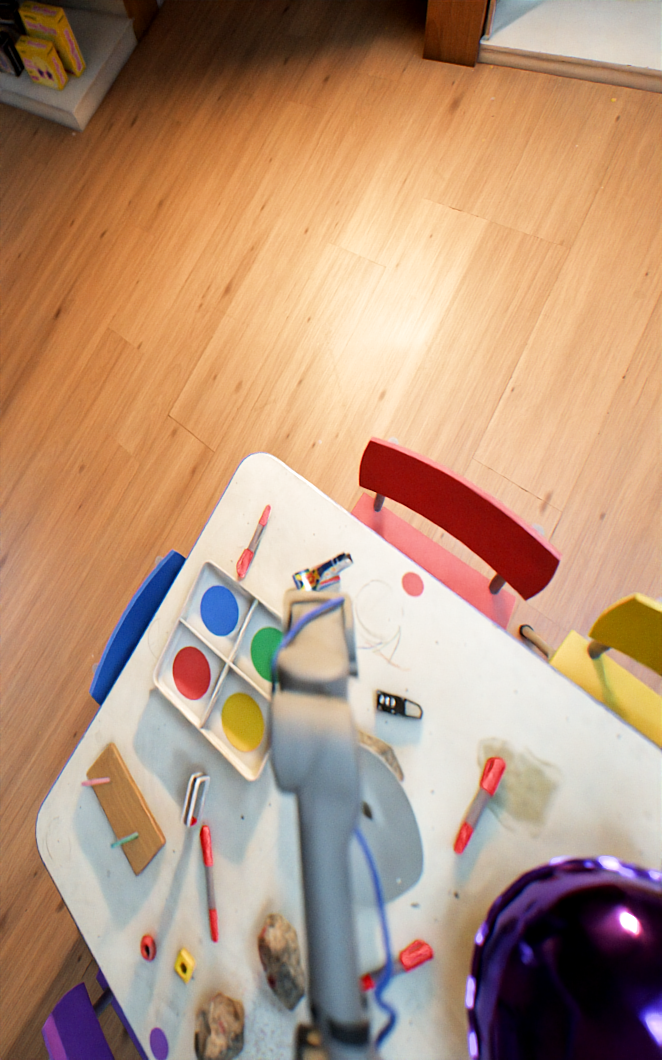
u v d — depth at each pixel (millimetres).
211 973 743
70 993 900
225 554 968
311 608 606
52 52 2464
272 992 700
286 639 553
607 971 461
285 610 638
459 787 679
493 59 1584
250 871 767
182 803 850
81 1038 856
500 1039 496
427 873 664
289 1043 671
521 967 504
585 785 616
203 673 907
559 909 509
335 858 392
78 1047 842
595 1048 442
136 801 869
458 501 840
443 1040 599
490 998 517
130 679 973
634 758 601
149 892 825
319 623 569
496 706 689
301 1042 406
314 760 409
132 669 978
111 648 1026
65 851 914
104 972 813
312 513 913
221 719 865
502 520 780
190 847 820
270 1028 686
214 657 908
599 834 594
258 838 778
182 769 870
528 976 497
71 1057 824
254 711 843
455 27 1588
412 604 786
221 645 909
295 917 719
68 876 896
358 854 702
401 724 739
